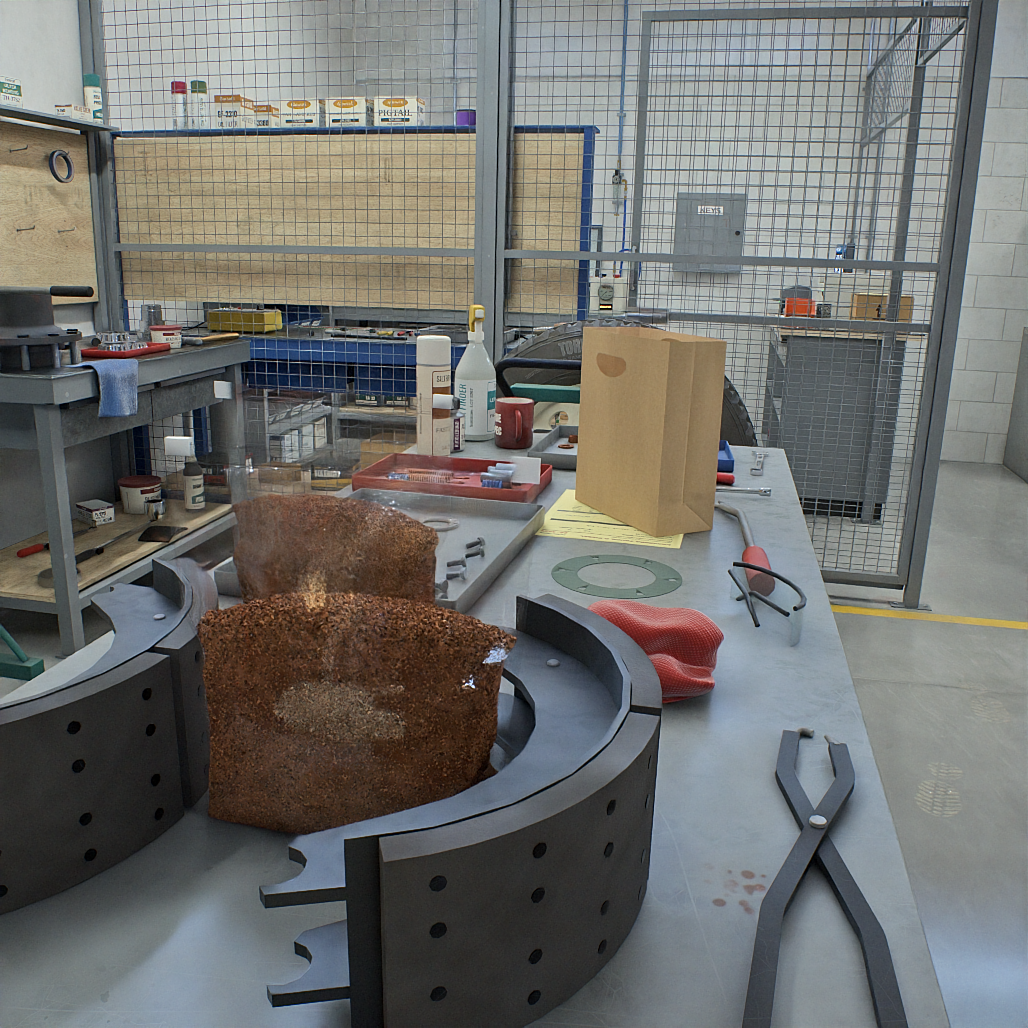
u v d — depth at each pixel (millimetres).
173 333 3420
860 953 546
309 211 3744
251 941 546
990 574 3962
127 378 3016
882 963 525
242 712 615
